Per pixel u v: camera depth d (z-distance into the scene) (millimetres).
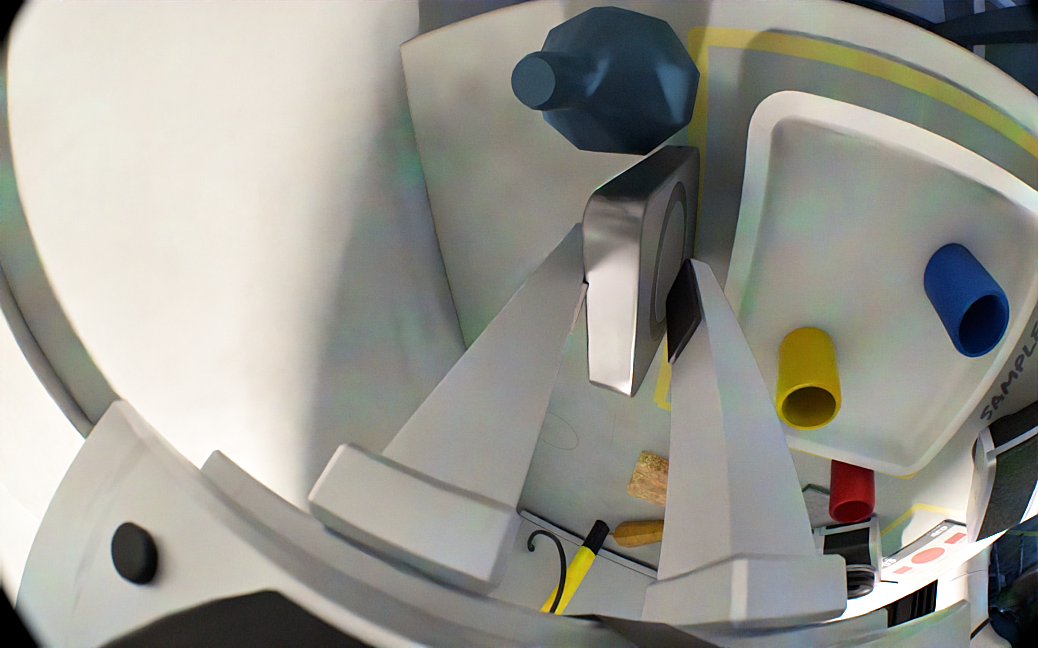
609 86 80
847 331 131
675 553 54
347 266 232
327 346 232
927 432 108
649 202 75
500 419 53
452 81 184
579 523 450
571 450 340
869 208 99
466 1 234
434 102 200
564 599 329
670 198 95
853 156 94
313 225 201
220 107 123
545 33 140
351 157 209
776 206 126
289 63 146
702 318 85
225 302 160
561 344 68
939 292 77
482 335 66
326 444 245
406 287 286
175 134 106
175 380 136
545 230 212
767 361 168
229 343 166
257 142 151
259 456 193
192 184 125
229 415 171
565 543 461
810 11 73
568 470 369
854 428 146
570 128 99
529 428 53
